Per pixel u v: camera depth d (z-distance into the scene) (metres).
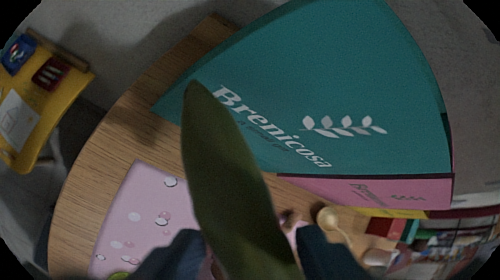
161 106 0.208
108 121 0.205
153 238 0.217
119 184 0.206
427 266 4.921
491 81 0.126
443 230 1.076
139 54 0.367
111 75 0.495
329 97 0.116
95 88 0.631
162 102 0.198
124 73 0.465
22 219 0.521
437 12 0.101
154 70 0.239
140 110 0.228
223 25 0.232
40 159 0.513
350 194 0.308
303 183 0.320
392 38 0.062
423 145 0.119
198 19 0.246
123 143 0.214
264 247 0.078
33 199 0.622
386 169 0.175
